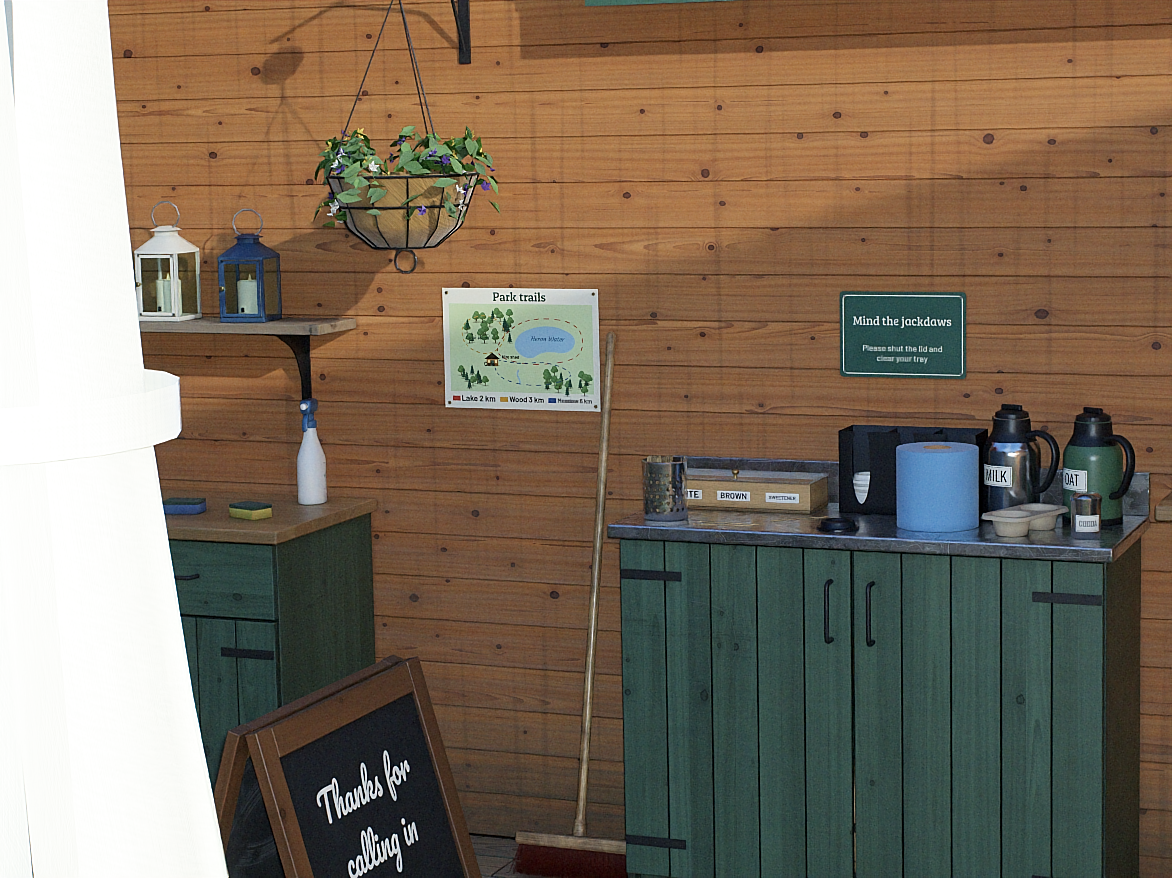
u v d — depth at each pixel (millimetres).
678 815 5647
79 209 1434
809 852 5536
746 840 5590
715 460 5936
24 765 1406
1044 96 5546
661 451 6011
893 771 5435
